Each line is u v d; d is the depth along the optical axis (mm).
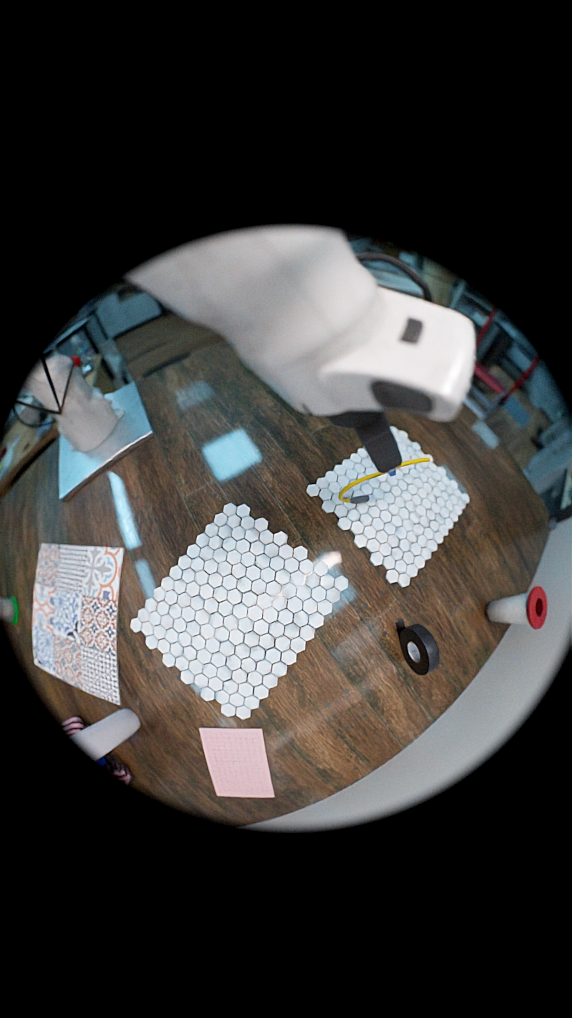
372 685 296
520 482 453
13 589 290
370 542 368
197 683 283
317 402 114
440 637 322
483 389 2071
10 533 336
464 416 516
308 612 328
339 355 81
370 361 78
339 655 313
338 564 360
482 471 449
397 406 95
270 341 76
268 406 470
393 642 320
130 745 227
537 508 430
